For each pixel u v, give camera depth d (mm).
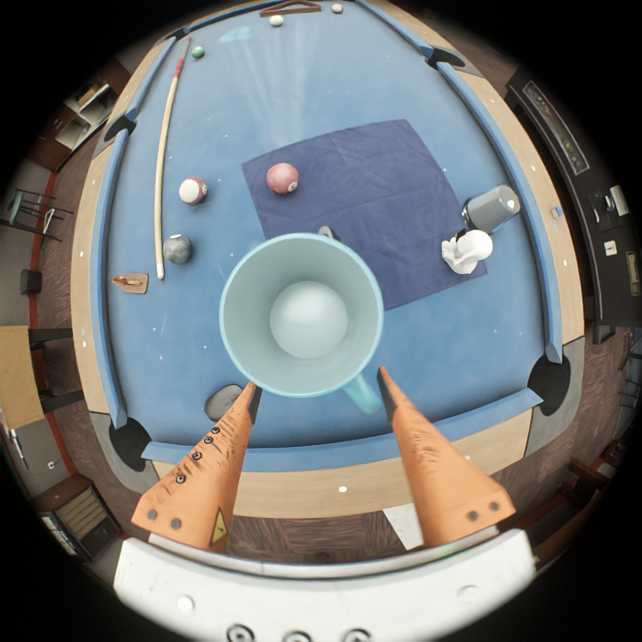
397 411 107
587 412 953
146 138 364
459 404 337
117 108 328
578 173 537
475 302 329
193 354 368
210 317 363
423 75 302
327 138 333
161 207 364
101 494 1392
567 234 258
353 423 352
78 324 349
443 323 335
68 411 1351
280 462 321
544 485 1013
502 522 1059
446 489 58
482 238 232
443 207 324
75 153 1263
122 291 378
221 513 59
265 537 1208
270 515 328
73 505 919
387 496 310
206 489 61
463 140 310
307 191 341
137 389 384
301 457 318
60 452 1291
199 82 346
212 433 88
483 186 314
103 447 359
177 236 313
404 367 343
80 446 1364
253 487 327
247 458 325
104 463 1327
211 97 346
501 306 324
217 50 336
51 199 1316
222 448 81
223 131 348
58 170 1266
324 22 302
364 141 328
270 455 321
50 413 1345
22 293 1066
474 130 305
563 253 263
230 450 82
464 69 245
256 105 340
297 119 336
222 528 56
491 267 323
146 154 365
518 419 287
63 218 1276
